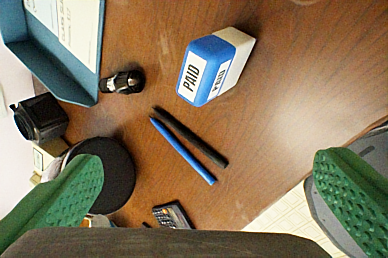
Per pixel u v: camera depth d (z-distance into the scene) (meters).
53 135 0.646
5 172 0.845
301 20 0.214
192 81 0.219
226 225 0.392
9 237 0.078
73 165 0.115
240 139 0.305
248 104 0.278
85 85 0.491
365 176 0.087
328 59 0.213
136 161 0.495
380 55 0.196
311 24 0.211
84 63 0.457
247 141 0.300
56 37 0.487
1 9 0.500
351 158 0.097
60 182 0.103
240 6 0.241
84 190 0.114
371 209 0.079
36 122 0.584
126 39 0.365
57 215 0.093
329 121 0.232
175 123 0.363
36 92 0.697
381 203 0.077
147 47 0.344
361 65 0.203
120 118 0.467
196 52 0.206
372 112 0.211
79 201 0.110
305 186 0.830
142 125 0.429
